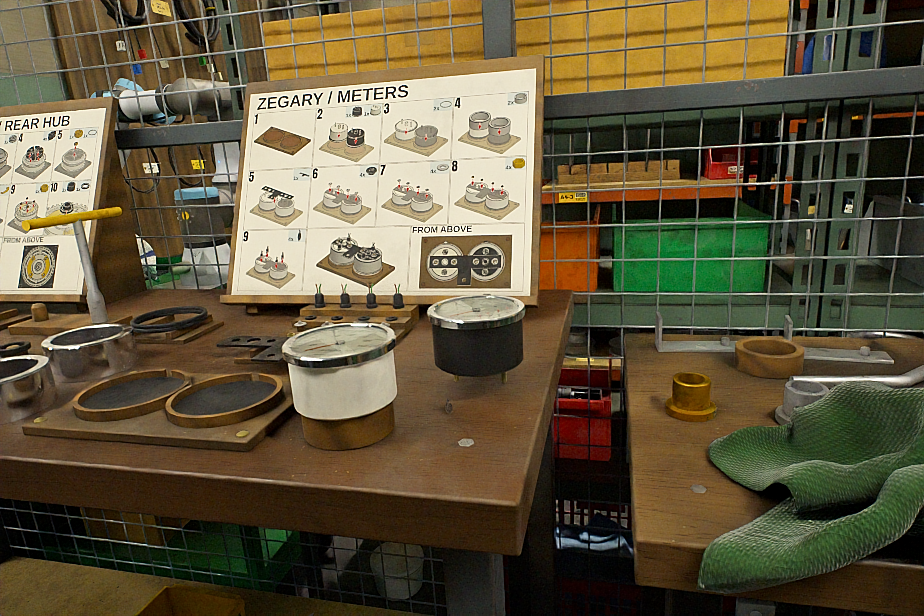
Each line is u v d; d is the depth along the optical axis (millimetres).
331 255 796
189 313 857
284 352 430
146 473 429
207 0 1955
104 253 942
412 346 656
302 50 938
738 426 559
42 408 544
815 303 845
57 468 449
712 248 932
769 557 375
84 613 1118
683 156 2651
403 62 908
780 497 449
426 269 760
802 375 663
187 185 1885
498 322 478
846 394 471
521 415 476
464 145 772
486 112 771
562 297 818
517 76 767
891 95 720
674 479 481
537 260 727
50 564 1263
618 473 1034
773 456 495
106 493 444
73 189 922
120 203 972
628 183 2282
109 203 951
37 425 492
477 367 488
